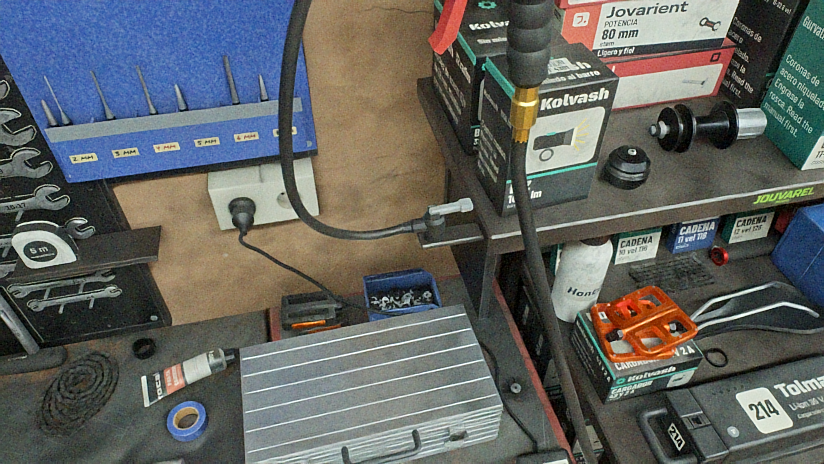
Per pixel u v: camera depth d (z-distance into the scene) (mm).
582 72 564
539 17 394
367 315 1095
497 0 725
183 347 1064
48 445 933
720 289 1037
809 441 817
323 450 814
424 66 864
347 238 596
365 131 918
